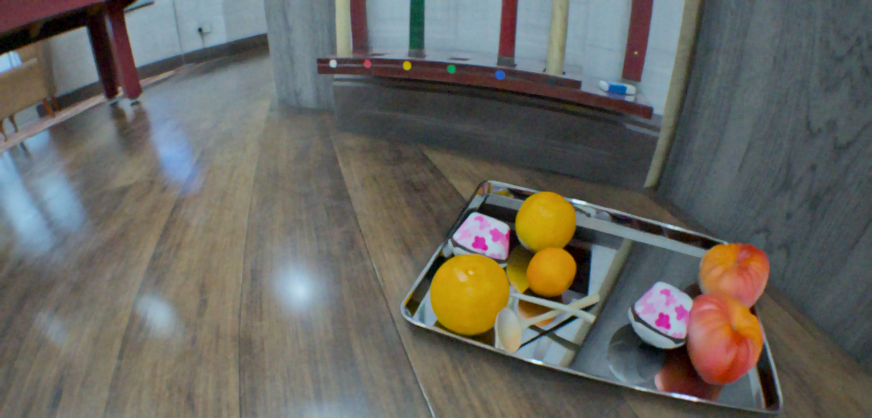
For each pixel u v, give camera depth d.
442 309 0.310
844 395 0.173
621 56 0.484
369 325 0.357
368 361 0.319
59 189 0.671
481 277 0.304
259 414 0.262
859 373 0.182
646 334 0.280
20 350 0.253
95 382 0.252
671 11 0.398
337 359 0.320
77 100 2.393
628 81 0.501
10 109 1.535
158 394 0.260
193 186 0.628
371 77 0.720
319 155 0.718
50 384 0.231
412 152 0.716
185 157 0.763
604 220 0.499
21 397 0.202
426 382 0.299
